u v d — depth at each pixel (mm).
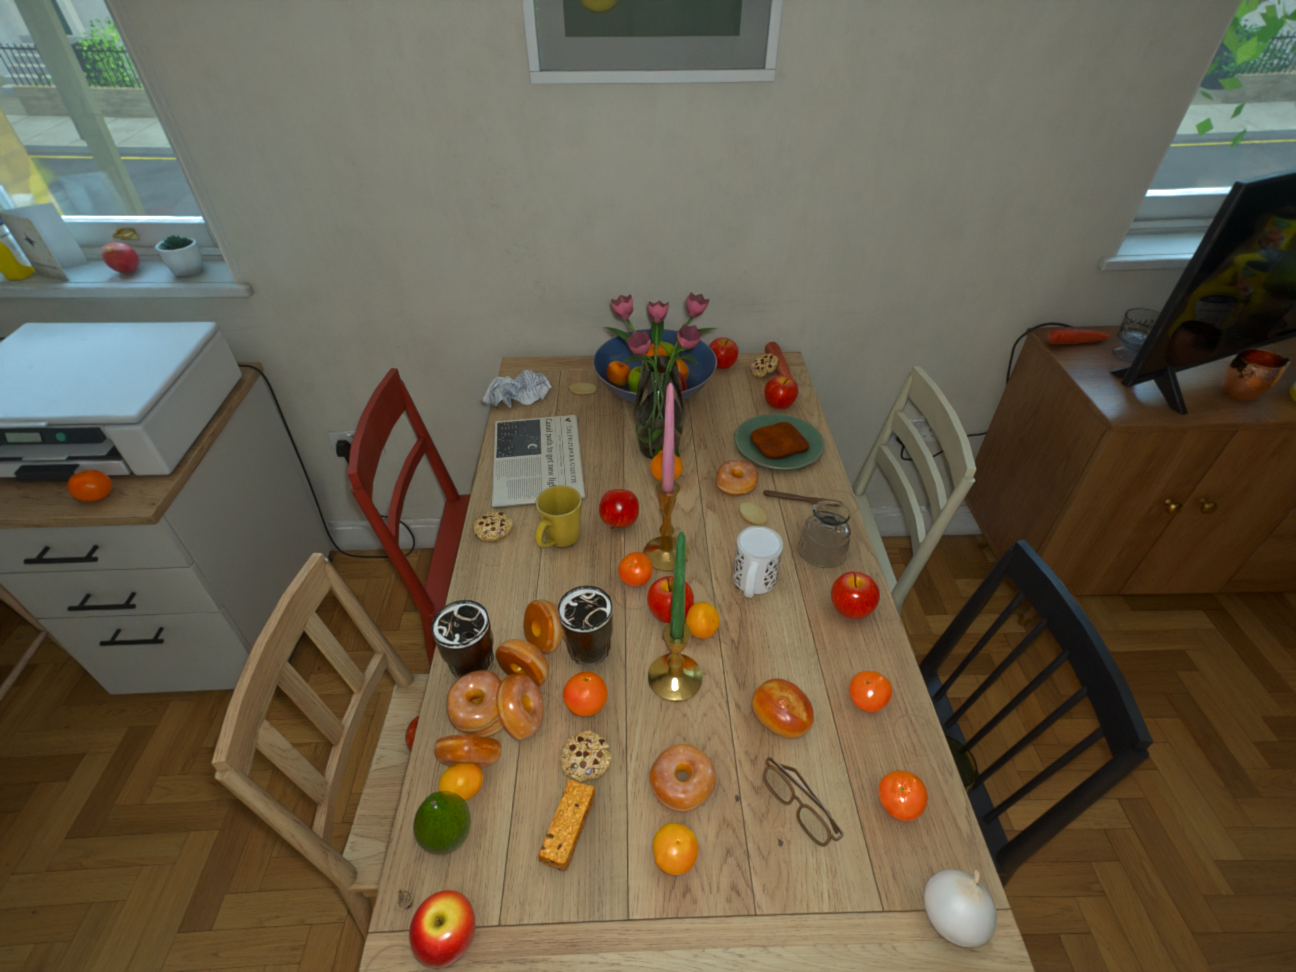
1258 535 1804
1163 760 1818
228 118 1483
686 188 1604
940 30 1420
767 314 1826
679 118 1506
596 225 1654
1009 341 1909
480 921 877
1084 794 1032
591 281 1748
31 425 1393
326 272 1711
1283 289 1548
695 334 1310
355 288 1741
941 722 1394
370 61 1421
